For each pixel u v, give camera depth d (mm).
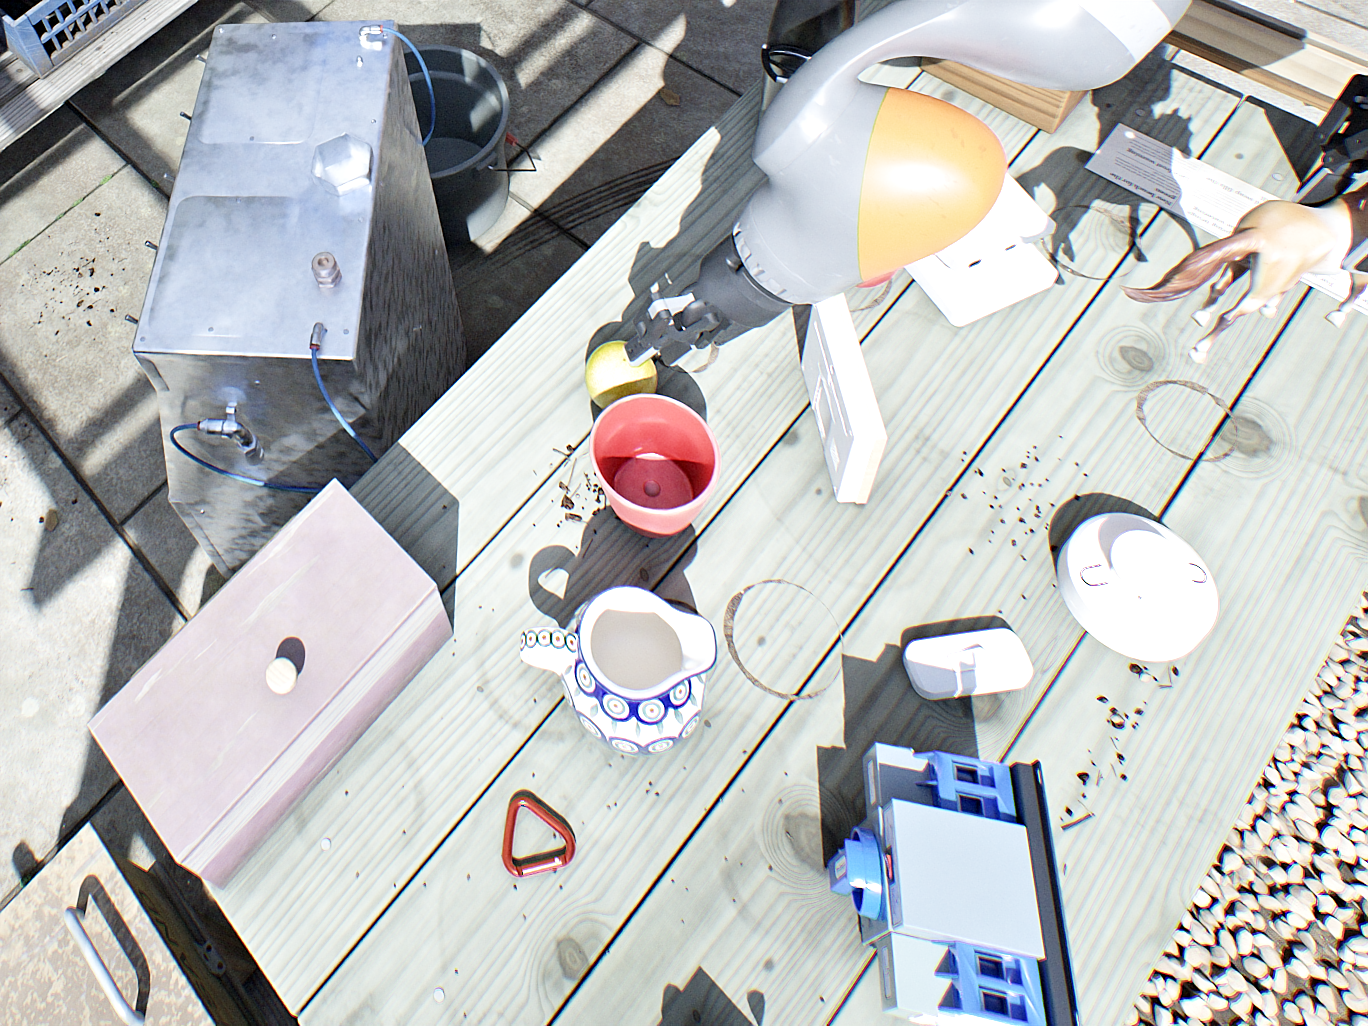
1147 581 932
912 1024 832
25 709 1800
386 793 986
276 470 1414
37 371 2193
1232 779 889
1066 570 979
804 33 1200
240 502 1507
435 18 2604
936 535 1038
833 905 884
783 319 1197
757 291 989
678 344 1118
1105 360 1111
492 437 1172
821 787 933
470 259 2181
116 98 2624
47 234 2404
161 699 948
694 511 1017
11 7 2517
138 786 910
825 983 855
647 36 2455
